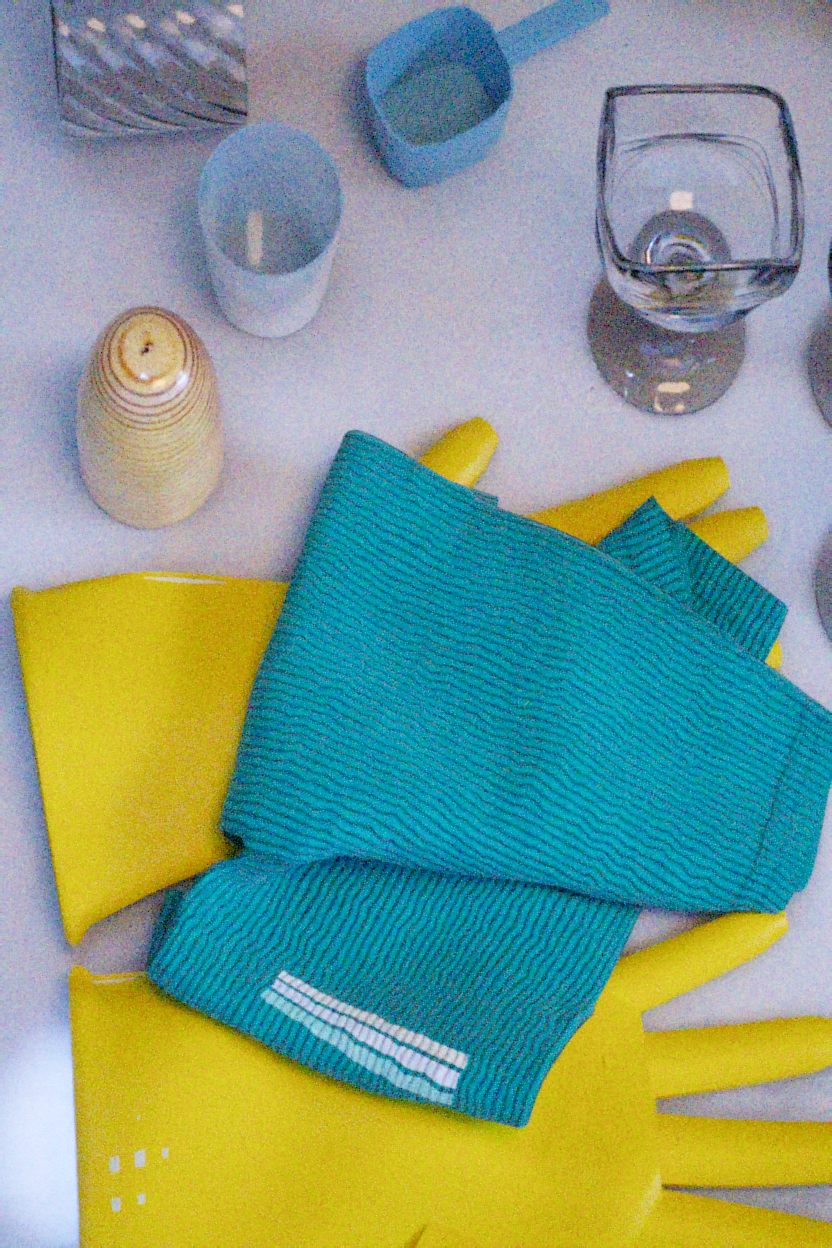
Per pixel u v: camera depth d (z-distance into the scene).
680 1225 1.204
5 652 1.282
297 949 1.227
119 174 1.358
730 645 1.275
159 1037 1.202
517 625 1.254
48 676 1.245
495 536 1.276
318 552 1.262
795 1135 1.219
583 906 1.246
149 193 1.355
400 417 1.326
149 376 1.242
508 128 1.376
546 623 1.254
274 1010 1.196
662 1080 1.224
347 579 1.260
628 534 1.279
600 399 1.334
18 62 1.373
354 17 1.390
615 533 1.280
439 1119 1.201
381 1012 1.205
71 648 1.253
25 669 1.245
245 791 1.217
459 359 1.337
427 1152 1.197
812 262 1.362
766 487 1.325
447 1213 1.198
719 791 1.255
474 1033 1.194
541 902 1.239
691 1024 1.245
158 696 1.252
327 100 1.375
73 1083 1.197
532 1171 1.202
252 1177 1.196
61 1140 1.216
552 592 1.260
